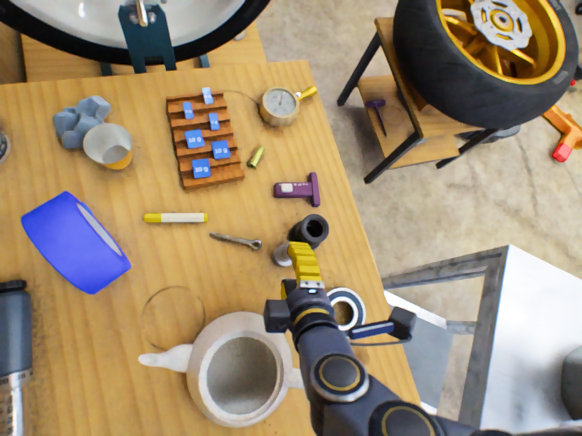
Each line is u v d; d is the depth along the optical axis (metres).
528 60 1.101
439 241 1.583
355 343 0.301
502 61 1.235
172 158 0.495
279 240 0.496
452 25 1.075
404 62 1.031
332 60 1.746
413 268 0.944
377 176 1.497
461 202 1.676
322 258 0.504
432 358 1.152
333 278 0.499
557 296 0.625
